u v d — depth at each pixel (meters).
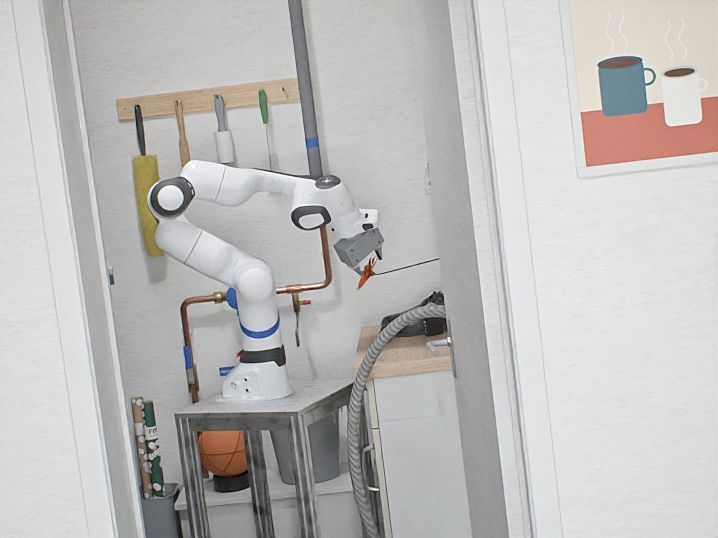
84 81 6.235
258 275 5.286
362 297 6.300
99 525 3.861
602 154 3.718
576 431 3.811
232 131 6.240
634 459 3.815
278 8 6.180
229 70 6.213
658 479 3.819
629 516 3.831
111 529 3.861
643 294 3.769
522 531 4.134
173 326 6.336
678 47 3.684
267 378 5.384
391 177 6.242
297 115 6.225
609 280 3.767
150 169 6.195
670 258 3.757
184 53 6.211
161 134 6.250
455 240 4.437
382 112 6.214
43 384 3.837
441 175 4.560
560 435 3.814
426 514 5.387
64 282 3.795
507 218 3.746
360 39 6.184
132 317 6.337
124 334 6.346
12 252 3.802
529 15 3.702
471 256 4.155
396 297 6.296
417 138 6.222
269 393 5.384
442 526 5.390
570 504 3.832
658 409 3.799
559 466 3.822
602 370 3.793
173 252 5.343
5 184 3.784
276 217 6.274
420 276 6.284
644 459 3.814
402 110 6.211
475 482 4.700
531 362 3.783
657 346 3.782
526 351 3.781
